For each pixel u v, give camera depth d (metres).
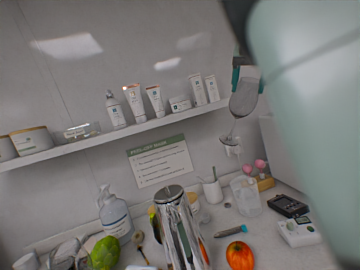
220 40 0.906
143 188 0.947
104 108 0.874
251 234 0.639
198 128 0.946
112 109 0.766
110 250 0.654
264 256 0.555
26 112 0.837
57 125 0.858
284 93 0.105
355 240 0.086
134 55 0.863
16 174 0.864
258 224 0.673
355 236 0.086
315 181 0.095
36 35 0.809
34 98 0.834
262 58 0.116
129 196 0.943
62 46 0.824
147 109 0.900
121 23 0.841
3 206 0.875
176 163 0.949
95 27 0.830
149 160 0.928
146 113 0.902
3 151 0.732
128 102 0.807
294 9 0.106
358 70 0.089
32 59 0.817
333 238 0.093
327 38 0.096
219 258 0.585
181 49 0.887
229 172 0.999
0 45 0.799
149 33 0.860
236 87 0.551
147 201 0.944
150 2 0.847
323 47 0.097
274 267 0.521
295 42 0.104
